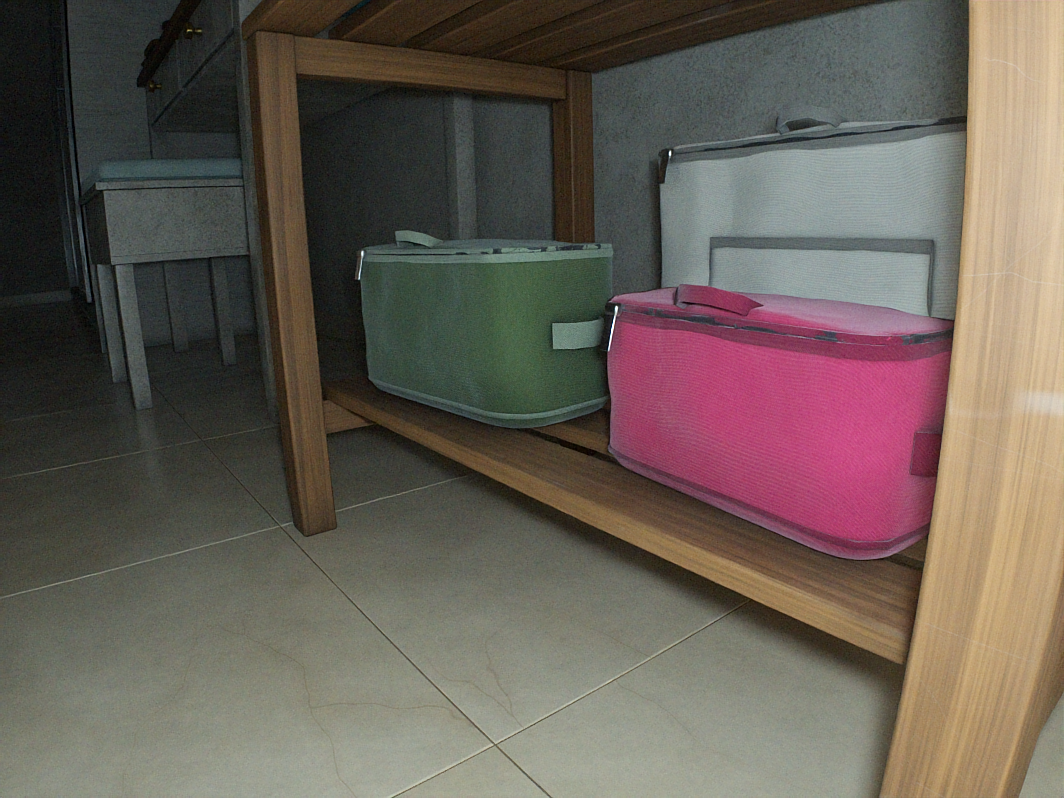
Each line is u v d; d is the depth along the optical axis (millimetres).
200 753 372
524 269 457
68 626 500
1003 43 140
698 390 326
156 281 1956
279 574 592
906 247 364
